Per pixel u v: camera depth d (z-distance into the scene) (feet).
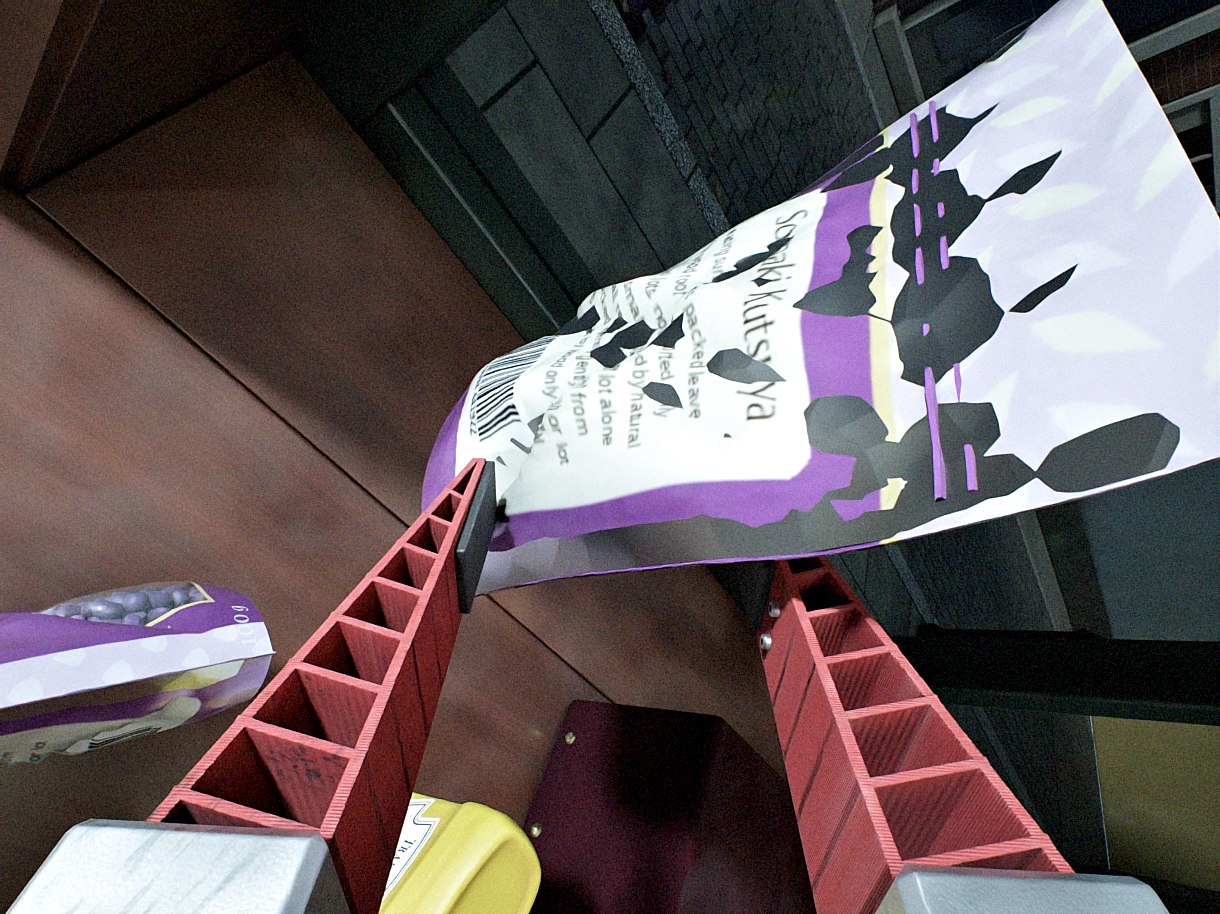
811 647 0.310
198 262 1.043
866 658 0.308
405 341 1.333
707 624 2.074
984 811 0.254
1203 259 0.219
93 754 0.847
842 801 0.260
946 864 0.220
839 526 0.301
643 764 1.297
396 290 1.335
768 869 1.318
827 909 0.270
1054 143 0.315
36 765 0.803
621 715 1.413
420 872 0.734
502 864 0.760
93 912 0.184
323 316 1.199
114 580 0.893
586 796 1.321
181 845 0.200
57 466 0.864
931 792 0.258
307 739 0.250
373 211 1.321
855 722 0.276
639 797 1.251
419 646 0.314
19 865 0.778
